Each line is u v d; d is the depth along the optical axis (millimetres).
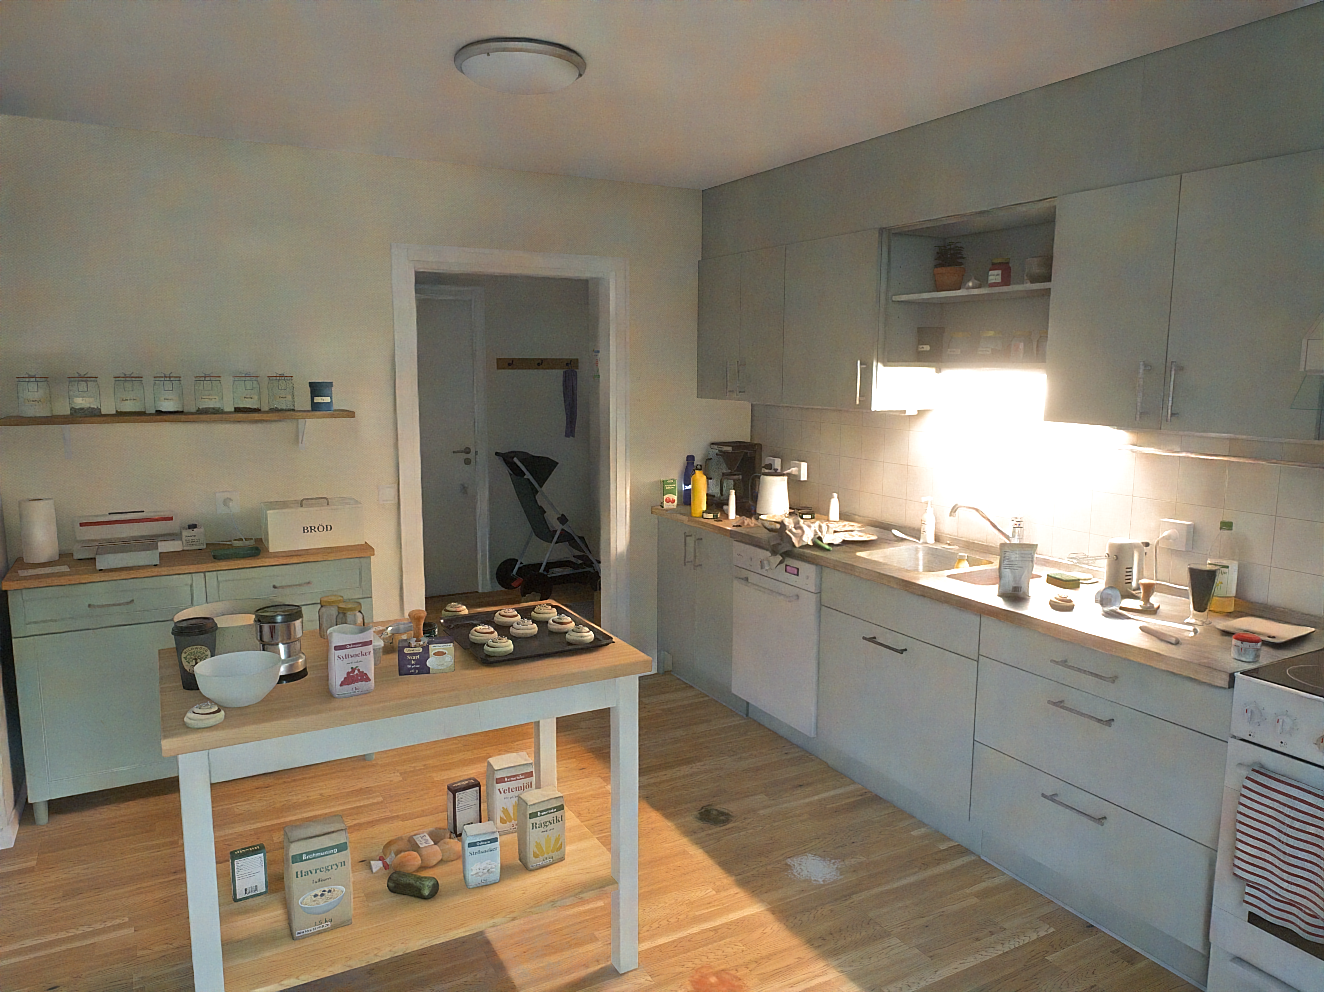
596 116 3302
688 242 4699
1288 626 2567
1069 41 2515
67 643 3229
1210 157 2474
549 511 6819
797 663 3787
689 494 4790
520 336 6542
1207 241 2474
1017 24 2390
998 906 2822
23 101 3140
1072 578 3069
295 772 3722
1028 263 3113
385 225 3984
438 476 6390
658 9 2298
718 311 4596
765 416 4894
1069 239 2840
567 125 3430
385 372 4063
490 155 3934
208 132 3557
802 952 2598
